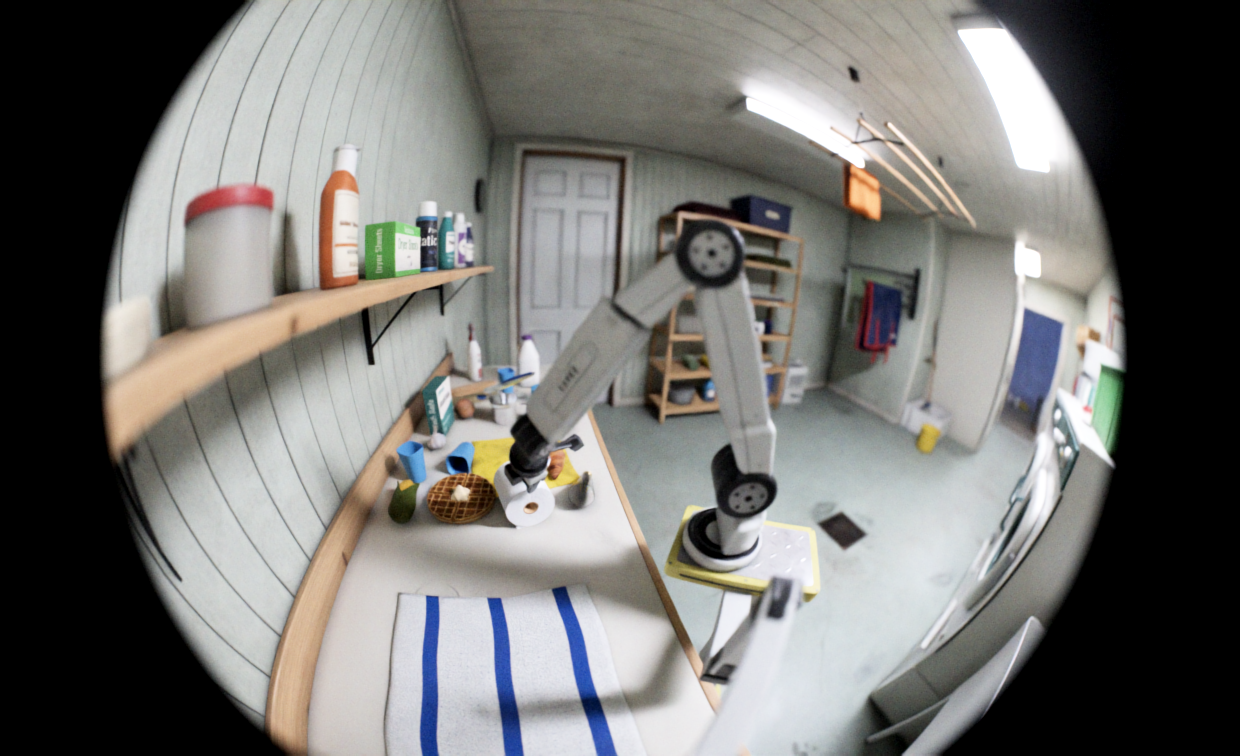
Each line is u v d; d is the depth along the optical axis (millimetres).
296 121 227
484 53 992
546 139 2306
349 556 408
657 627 400
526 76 1290
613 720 232
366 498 544
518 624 384
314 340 427
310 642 180
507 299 2688
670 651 353
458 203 1499
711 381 3125
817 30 586
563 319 2970
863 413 3176
